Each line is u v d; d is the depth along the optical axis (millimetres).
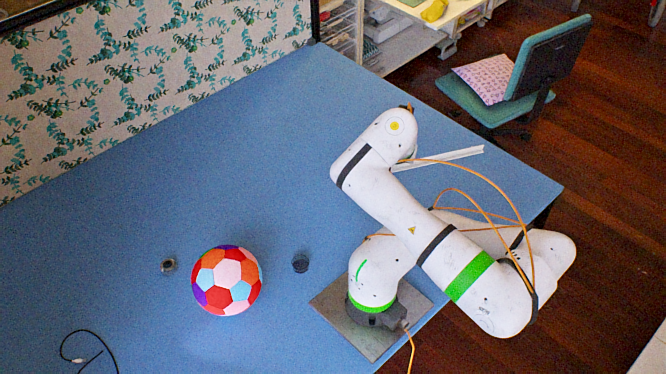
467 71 2850
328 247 1769
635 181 3025
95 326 1588
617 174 3062
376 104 2248
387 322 1529
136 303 1638
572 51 2512
